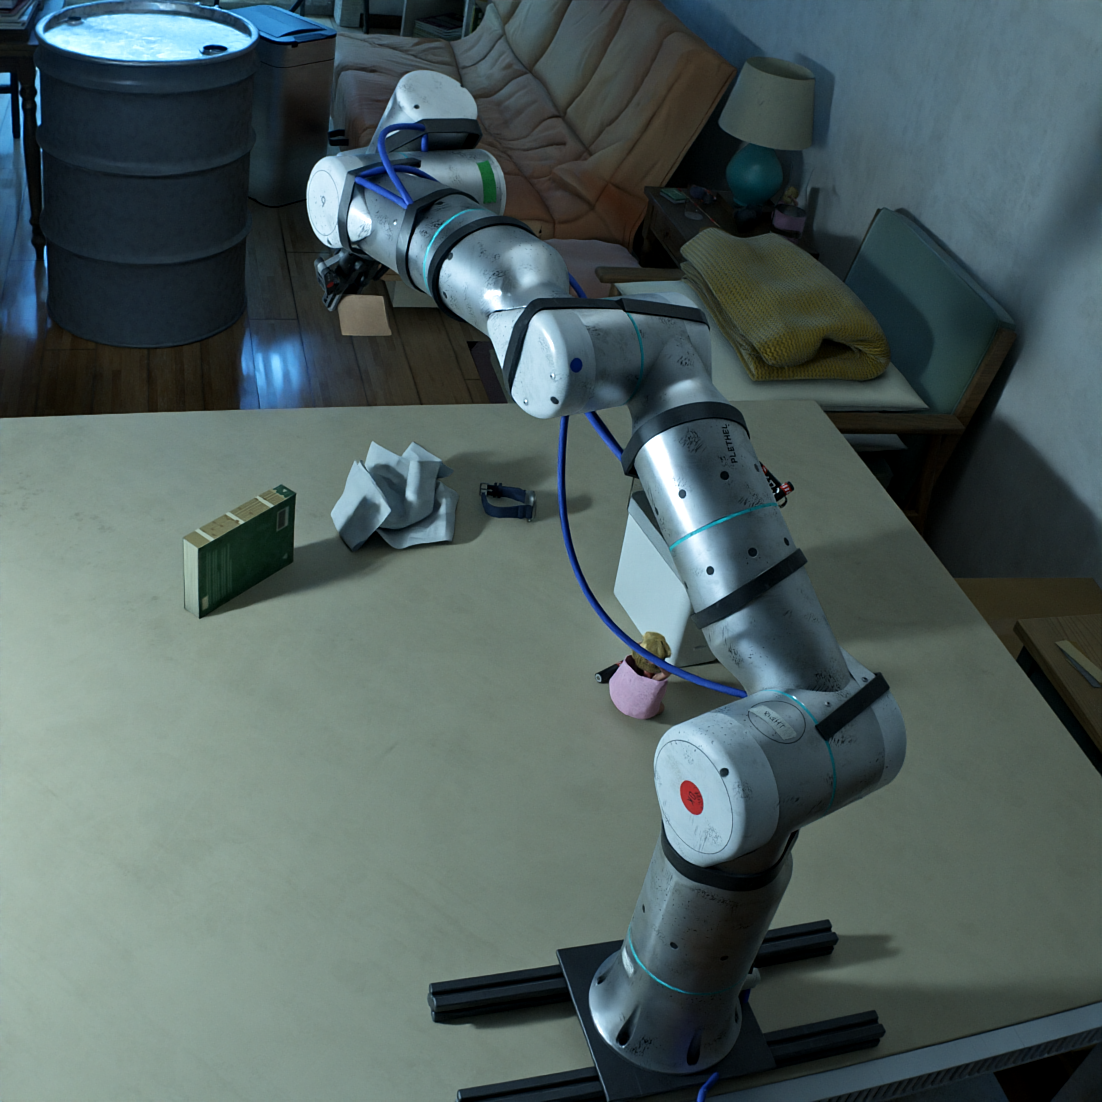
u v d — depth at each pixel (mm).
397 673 1692
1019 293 2904
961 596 2023
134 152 3367
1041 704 1842
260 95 4411
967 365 2920
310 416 2137
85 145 3362
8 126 4948
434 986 1293
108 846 1397
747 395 2831
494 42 5131
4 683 1561
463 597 1833
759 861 1063
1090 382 2683
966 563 3161
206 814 1457
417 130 1405
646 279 3279
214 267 3717
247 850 1427
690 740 1035
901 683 1832
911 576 2044
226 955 1315
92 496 1881
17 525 1802
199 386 3620
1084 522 2723
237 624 1716
